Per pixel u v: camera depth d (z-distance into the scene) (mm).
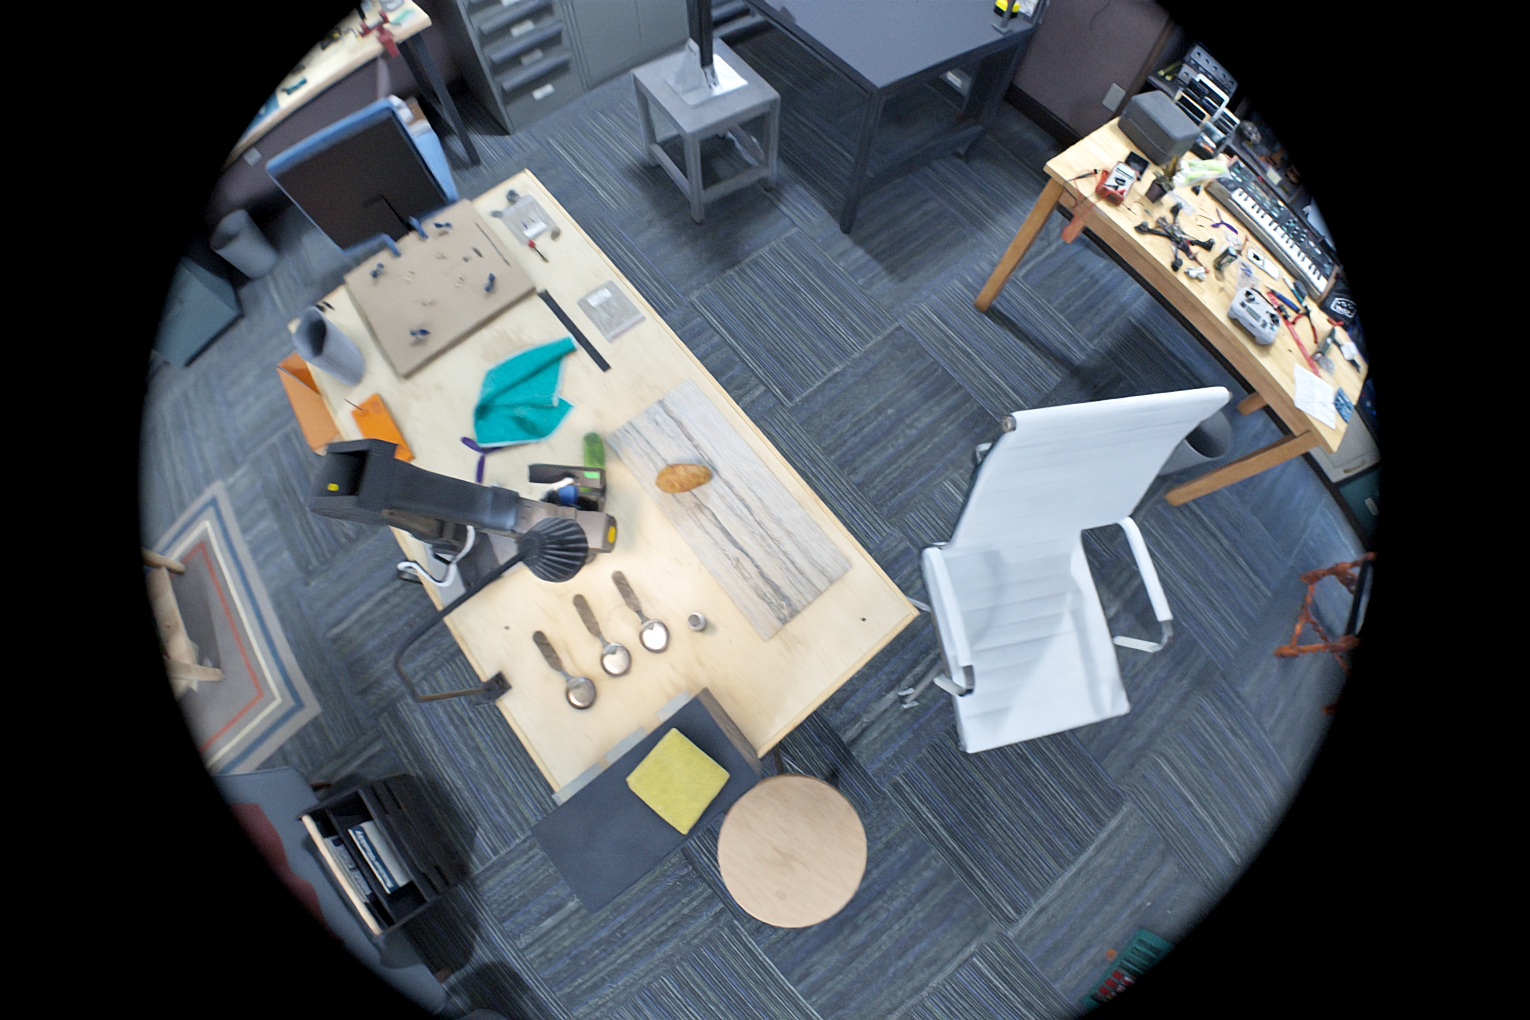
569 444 1073
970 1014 1442
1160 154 1503
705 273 2229
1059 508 1147
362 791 1397
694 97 1899
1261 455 1518
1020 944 1514
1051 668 1312
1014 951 1507
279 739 1635
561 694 932
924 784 1668
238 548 1831
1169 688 1763
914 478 1978
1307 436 1344
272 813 1235
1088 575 1398
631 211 2323
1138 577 1883
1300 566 1904
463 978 1438
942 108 2584
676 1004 1450
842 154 2456
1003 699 1290
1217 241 1460
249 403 2016
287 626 1756
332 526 1872
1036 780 1673
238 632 1737
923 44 1713
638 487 1050
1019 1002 1450
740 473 1060
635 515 1033
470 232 1209
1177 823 1622
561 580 616
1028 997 1454
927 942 1520
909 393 2082
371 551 1849
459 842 1575
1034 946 1510
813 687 947
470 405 1095
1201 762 1684
